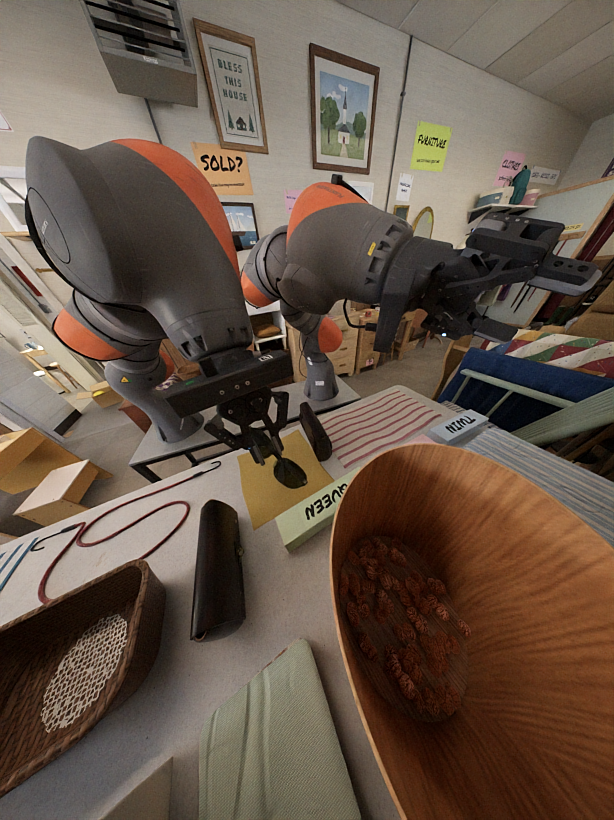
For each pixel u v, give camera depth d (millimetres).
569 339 857
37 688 277
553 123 2347
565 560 170
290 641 296
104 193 122
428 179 2027
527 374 945
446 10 1273
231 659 287
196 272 165
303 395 1121
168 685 273
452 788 146
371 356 2407
